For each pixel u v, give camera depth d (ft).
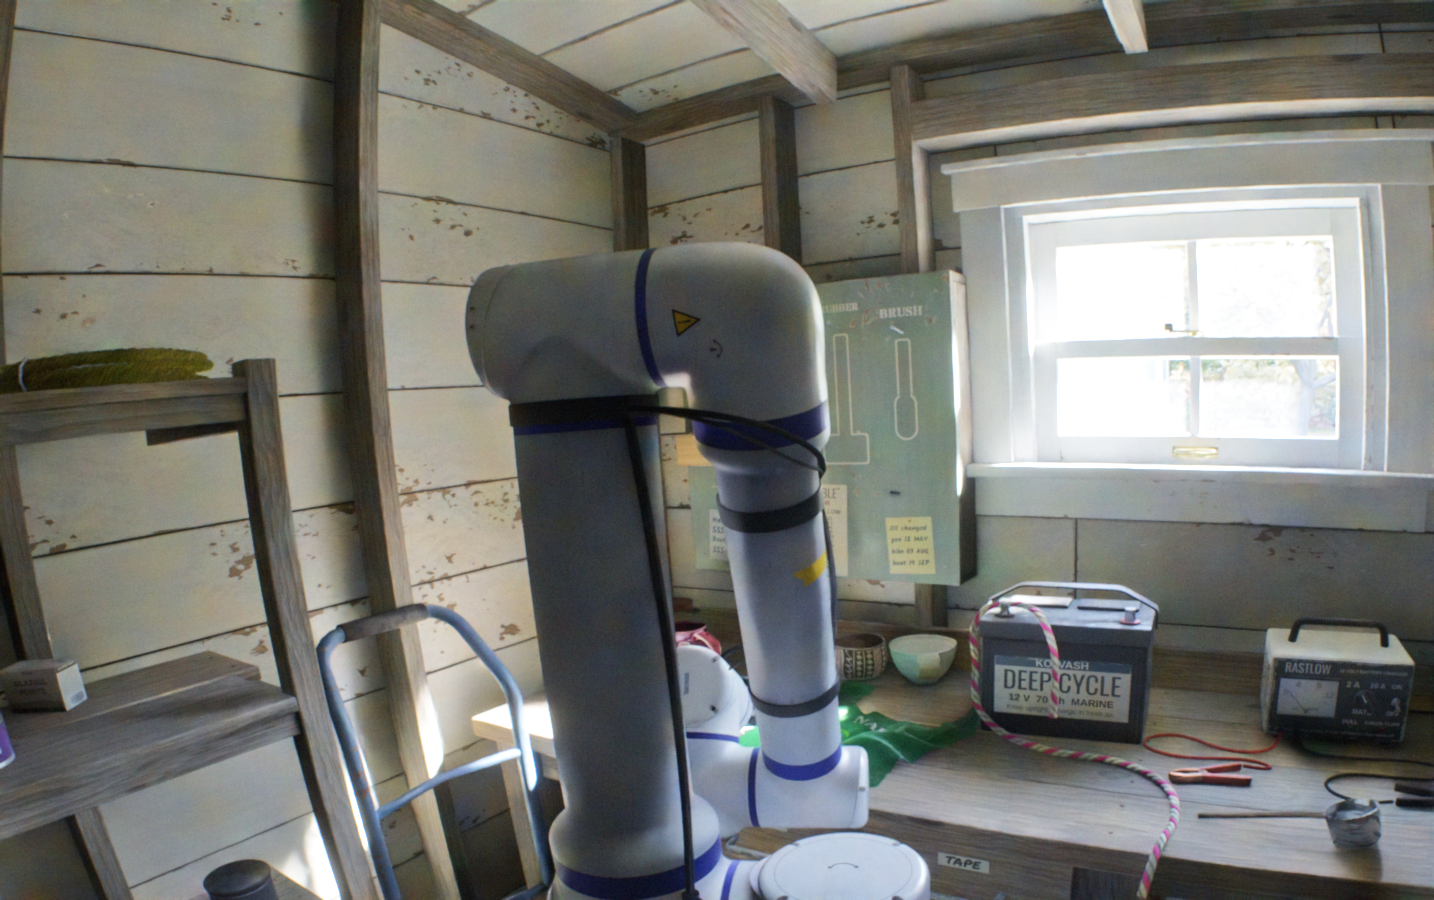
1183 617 4.964
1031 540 5.339
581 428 2.022
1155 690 4.760
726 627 6.220
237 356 3.703
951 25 4.433
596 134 5.756
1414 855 2.688
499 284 1.978
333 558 4.328
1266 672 4.015
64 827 2.991
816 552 2.426
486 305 1.965
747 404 2.057
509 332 1.968
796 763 2.828
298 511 4.127
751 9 4.029
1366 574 4.368
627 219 5.983
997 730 4.202
